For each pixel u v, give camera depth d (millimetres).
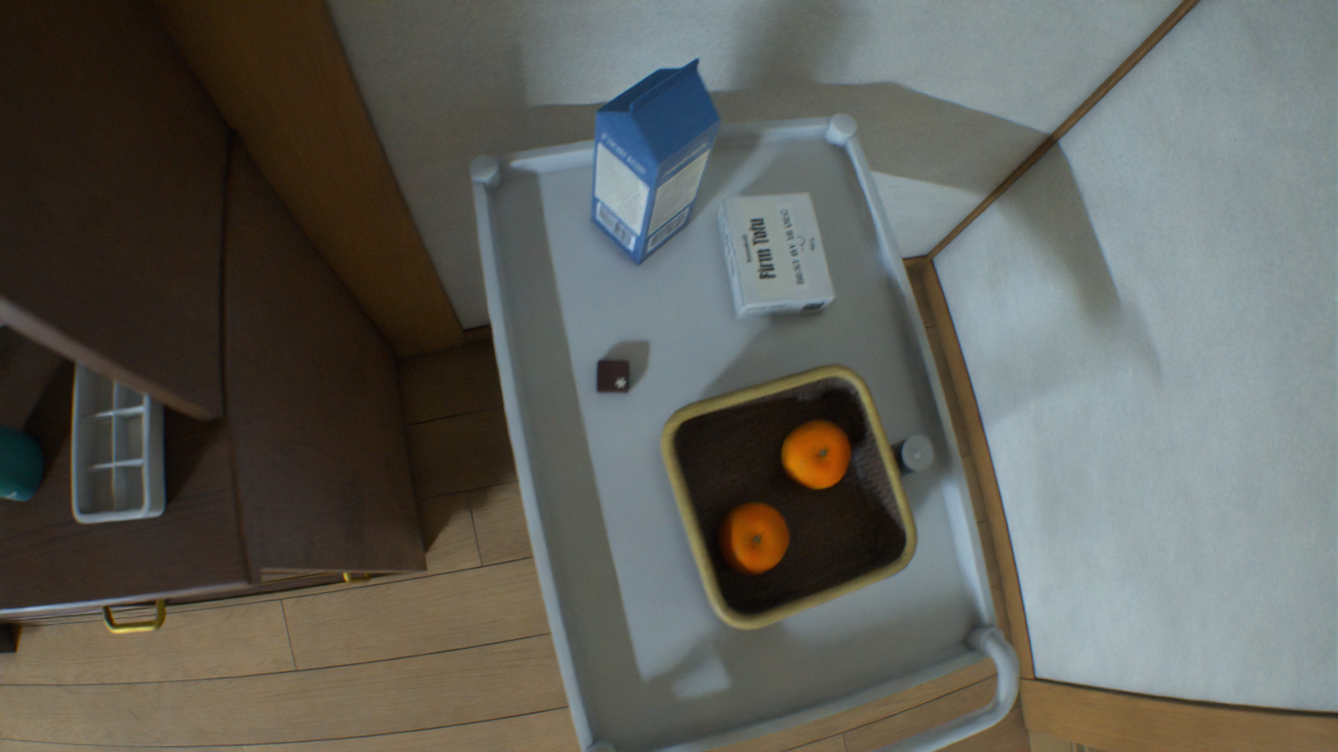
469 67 658
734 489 681
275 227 735
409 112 700
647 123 519
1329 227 554
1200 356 839
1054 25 733
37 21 242
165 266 452
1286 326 662
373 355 1179
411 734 1265
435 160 808
